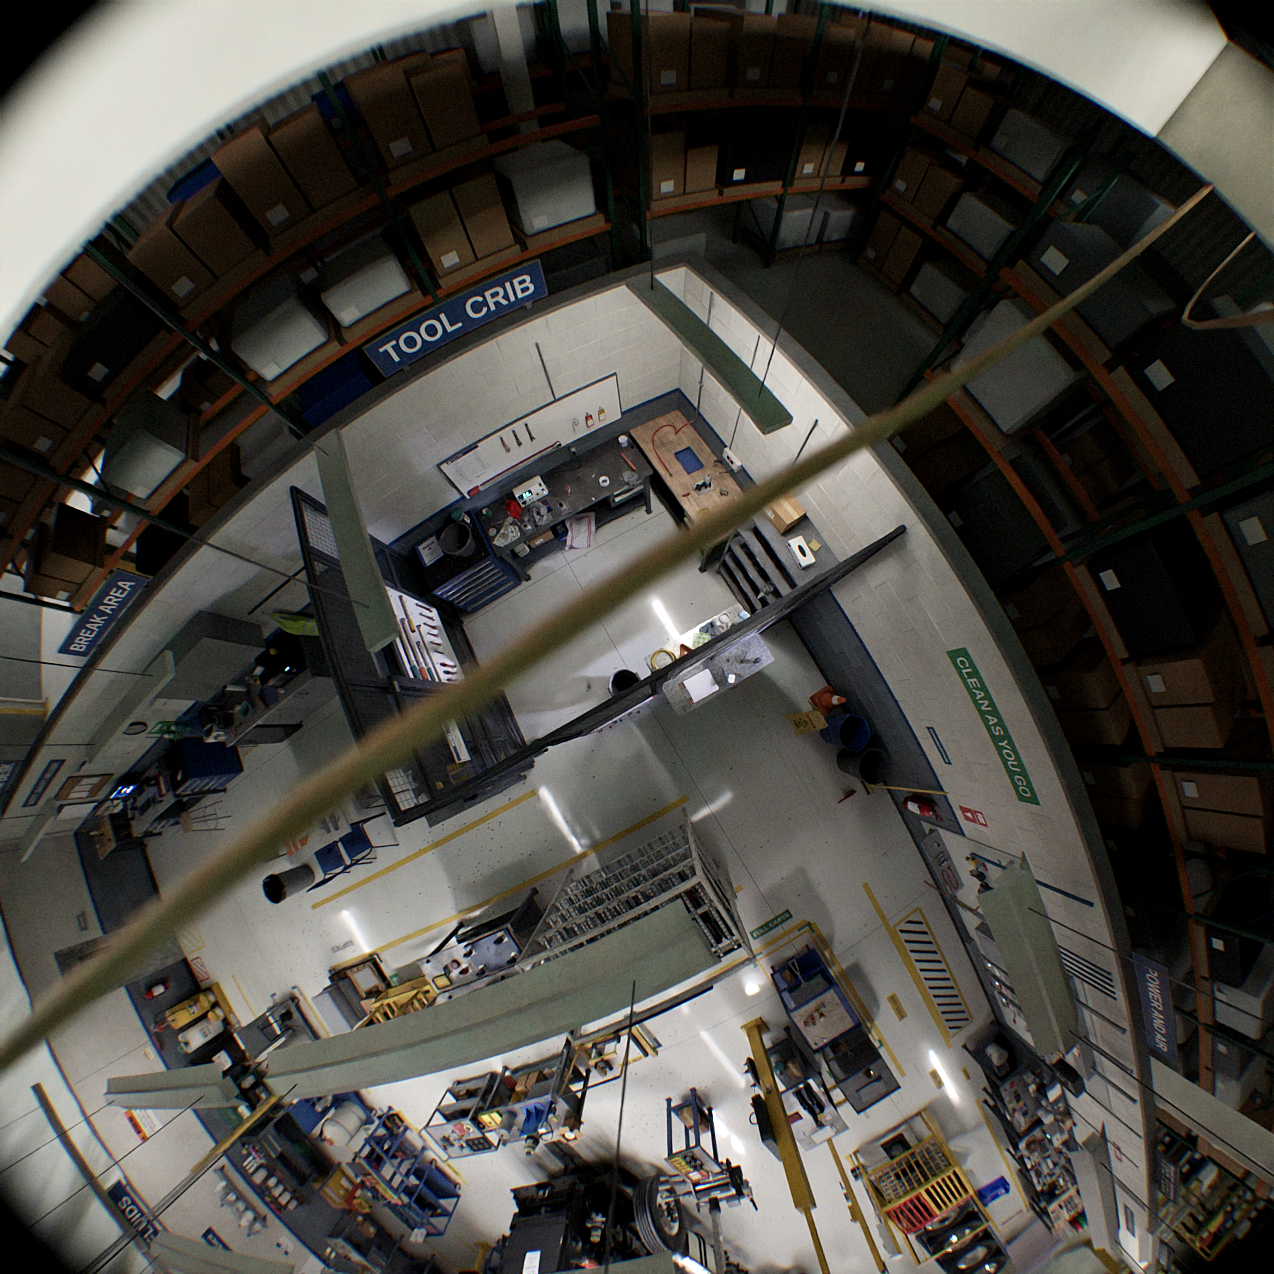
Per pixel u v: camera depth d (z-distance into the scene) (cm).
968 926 348.4
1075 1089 188.2
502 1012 105.9
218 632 251.6
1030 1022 102.9
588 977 109.0
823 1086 335.1
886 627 282.7
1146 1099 115.2
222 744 404.3
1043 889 211.9
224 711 338.2
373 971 370.4
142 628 203.6
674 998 223.0
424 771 224.8
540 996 107.6
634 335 280.1
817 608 373.3
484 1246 281.5
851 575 292.1
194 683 263.1
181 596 216.0
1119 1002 147.3
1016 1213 258.0
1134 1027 133.4
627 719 342.8
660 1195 284.4
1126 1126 124.5
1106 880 157.0
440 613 401.0
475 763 297.0
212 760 377.5
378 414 221.7
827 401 208.8
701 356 145.5
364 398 211.6
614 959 111.0
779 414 139.6
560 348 258.6
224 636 257.0
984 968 333.1
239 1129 190.4
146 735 289.7
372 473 261.9
